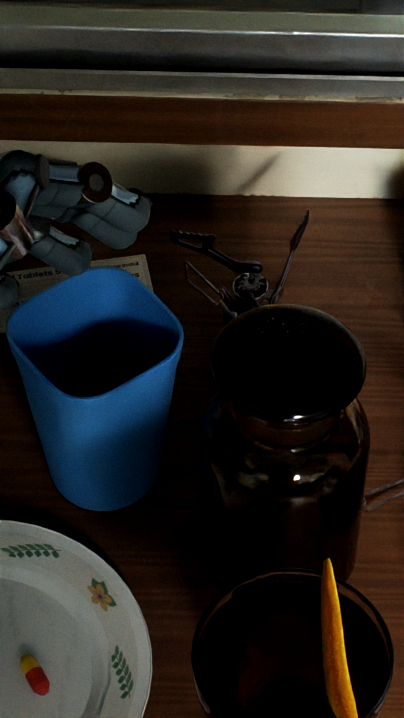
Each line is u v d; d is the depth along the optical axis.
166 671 0.721
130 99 0.470
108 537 0.764
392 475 0.791
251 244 0.884
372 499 0.781
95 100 0.470
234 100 0.470
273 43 0.464
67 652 0.721
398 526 0.772
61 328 0.744
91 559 0.743
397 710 0.712
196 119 0.475
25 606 0.735
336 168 0.892
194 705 0.711
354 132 0.479
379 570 0.756
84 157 0.887
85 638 0.725
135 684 0.703
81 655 0.720
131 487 0.758
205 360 0.832
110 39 0.463
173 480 0.785
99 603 0.730
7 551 0.746
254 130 0.478
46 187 0.594
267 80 0.467
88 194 0.629
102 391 0.783
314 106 0.472
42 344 0.741
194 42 0.464
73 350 0.758
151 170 0.894
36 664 0.709
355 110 0.473
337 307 0.857
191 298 0.858
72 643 0.723
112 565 0.754
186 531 0.767
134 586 0.747
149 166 0.891
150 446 0.744
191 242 0.884
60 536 0.750
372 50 0.466
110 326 0.756
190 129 0.478
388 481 0.788
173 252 0.879
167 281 0.866
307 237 0.889
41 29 0.461
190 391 0.819
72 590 0.736
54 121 0.476
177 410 0.812
